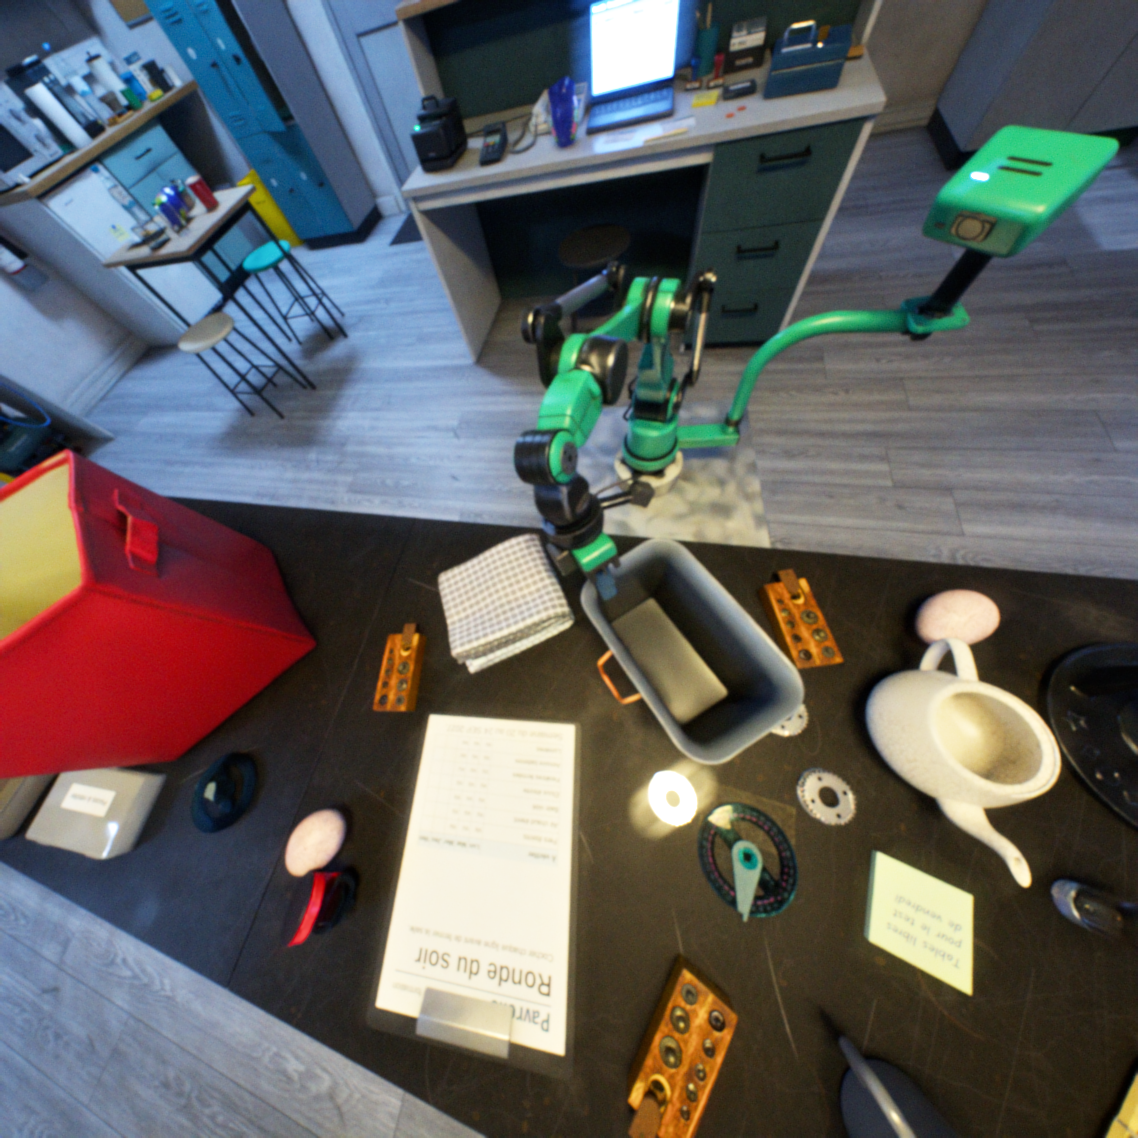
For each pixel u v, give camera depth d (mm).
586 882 386
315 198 2744
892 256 1740
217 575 492
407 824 440
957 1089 288
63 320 2516
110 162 2273
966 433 1290
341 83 2503
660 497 751
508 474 1620
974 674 339
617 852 392
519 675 494
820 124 1017
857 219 1907
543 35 1308
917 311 442
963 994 307
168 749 509
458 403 1893
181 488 2040
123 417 2515
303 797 482
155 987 1048
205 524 553
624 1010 341
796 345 1618
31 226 2172
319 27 2299
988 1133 277
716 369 1648
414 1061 354
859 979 321
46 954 1142
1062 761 355
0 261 2199
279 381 2324
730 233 1272
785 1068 308
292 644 534
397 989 376
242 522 732
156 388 2603
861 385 1461
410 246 2793
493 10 1281
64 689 364
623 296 397
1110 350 1319
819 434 1403
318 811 434
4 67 2192
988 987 306
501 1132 324
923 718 328
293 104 2339
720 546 517
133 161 2368
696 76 1192
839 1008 317
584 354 271
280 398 2237
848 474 1310
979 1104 283
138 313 2628
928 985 313
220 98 2338
